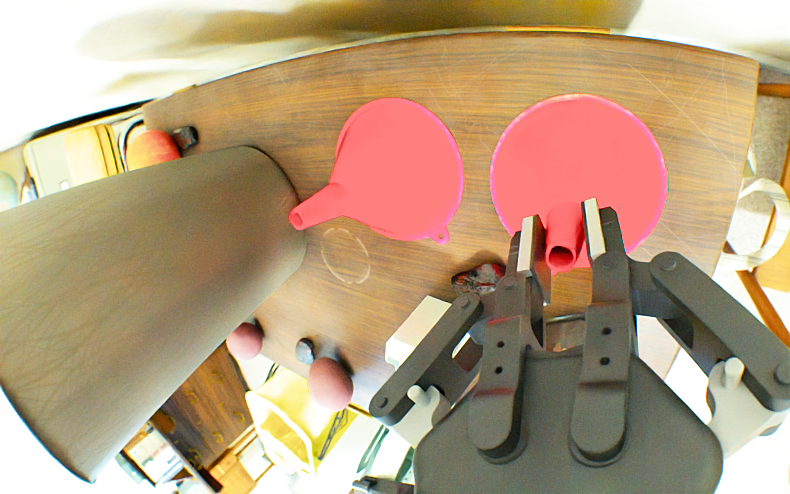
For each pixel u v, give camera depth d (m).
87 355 0.155
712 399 0.060
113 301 0.178
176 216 0.234
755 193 0.483
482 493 0.072
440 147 0.235
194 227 0.242
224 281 0.258
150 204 0.225
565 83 0.182
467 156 0.238
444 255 0.286
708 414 0.715
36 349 0.129
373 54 0.236
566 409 0.077
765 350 0.050
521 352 0.094
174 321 0.215
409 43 0.219
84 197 0.199
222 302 0.258
